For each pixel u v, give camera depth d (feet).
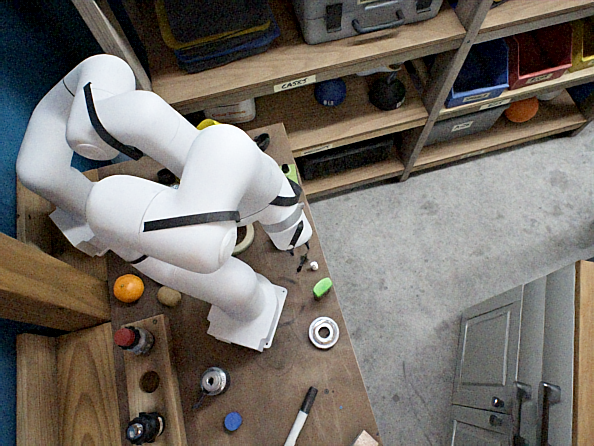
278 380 2.577
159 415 2.395
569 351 2.980
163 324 2.614
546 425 2.885
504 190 6.188
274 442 2.444
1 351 2.310
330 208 6.170
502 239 5.889
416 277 5.717
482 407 4.177
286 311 2.742
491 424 3.704
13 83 3.187
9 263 1.885
